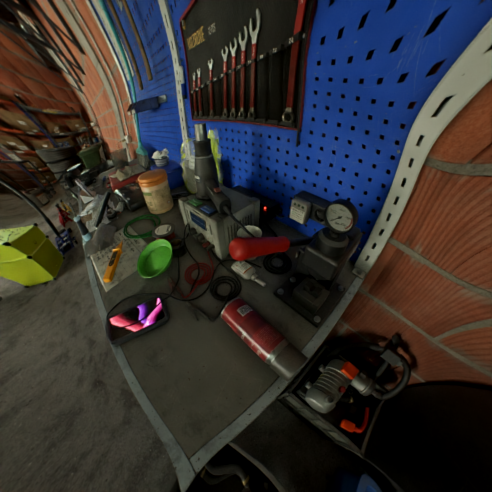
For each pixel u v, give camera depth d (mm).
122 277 543
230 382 347
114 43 907
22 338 1147
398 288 530
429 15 223
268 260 587
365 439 515
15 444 793
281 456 739
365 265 533
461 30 216
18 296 1440
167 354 385
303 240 358
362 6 251
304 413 747
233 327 393
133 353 379
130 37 760
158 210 783
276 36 338
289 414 916
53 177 4338
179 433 266
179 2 476
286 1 303
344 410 629
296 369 309
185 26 493
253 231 578
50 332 1183
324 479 673
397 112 277
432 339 483
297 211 543
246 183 763
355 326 769
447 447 418
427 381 562
